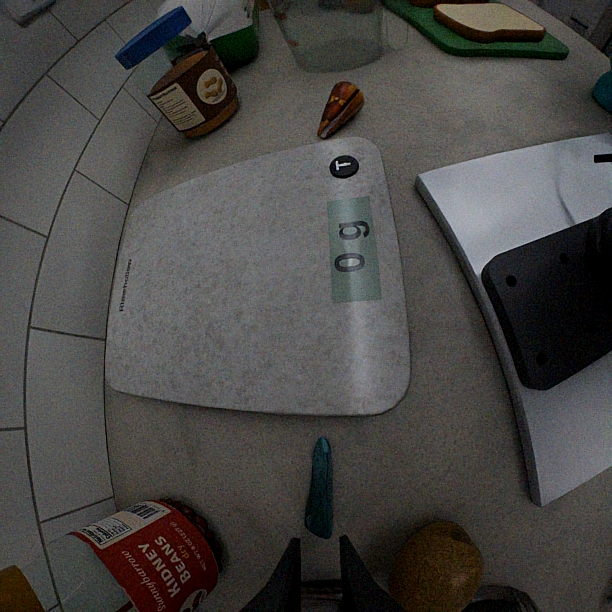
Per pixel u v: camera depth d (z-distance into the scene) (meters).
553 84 0.119
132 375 0.151
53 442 0.124
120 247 0.213
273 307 0.130
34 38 0.080
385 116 0.158
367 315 0.116
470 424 0.107
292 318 0.126
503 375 0.107
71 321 0.159
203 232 0.156
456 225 0.118
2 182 0.094
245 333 0.132
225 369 0.131
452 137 0.139
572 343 0.081
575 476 0.072
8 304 0.107
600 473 0.072
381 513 0.109
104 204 0.194
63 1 0.087
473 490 0.098
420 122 0.149
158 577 0.073
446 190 0.123
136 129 0.223
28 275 0.123
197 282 0.148
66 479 0.123
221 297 0.141
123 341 0.160
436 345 0.120
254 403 0.123
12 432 0.095
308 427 0.130
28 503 0.088
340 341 0.117
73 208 0.160
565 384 0.086
